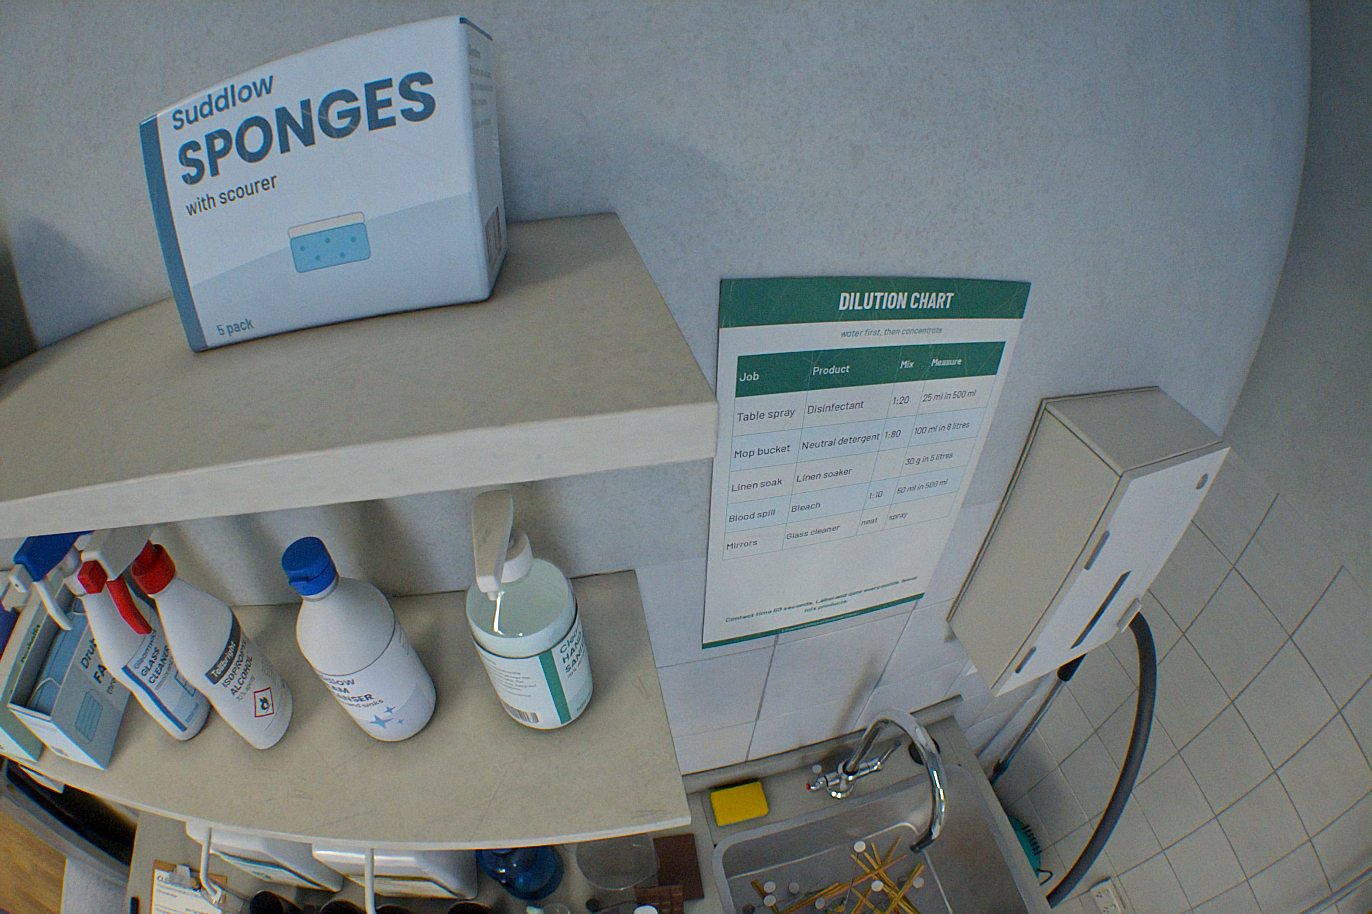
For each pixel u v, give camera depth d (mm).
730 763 854
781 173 340
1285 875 331
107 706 285
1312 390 485
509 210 318
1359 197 291
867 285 396
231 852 492
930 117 330
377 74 143
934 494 552
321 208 165
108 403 150
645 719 391
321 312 187
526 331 179
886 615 677
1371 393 351
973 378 472
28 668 231
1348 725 325
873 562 593
